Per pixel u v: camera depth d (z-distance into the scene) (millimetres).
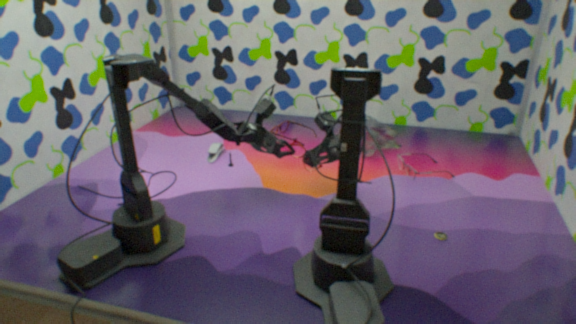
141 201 985
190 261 1007
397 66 1732
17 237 1102
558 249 1033
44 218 1182
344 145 851
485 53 1621
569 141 1172
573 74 1198
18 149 1258
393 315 848
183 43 1965
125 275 964
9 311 2121
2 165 1213
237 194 1292
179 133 1753
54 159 1392
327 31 1758
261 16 1813
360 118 835
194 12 1892
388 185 1333
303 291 898
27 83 1263
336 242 895
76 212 1209
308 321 836
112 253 963
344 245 893
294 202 1246
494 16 1566
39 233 1117
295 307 870
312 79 1855
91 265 927
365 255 802
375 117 1839
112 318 915
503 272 960
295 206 1226
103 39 1550
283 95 1922
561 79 1290
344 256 885
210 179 1382
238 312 859
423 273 960
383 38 1706
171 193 1302
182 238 1074
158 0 1848
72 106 1442
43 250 1051
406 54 1704
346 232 880
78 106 1468
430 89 1729
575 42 1211
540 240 1067
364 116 1000
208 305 878
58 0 1338
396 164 1468
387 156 1528
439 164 1465
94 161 1516
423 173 1329
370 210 1202
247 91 1965
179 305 879
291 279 946
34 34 1267
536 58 1562
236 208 1219
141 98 1808
